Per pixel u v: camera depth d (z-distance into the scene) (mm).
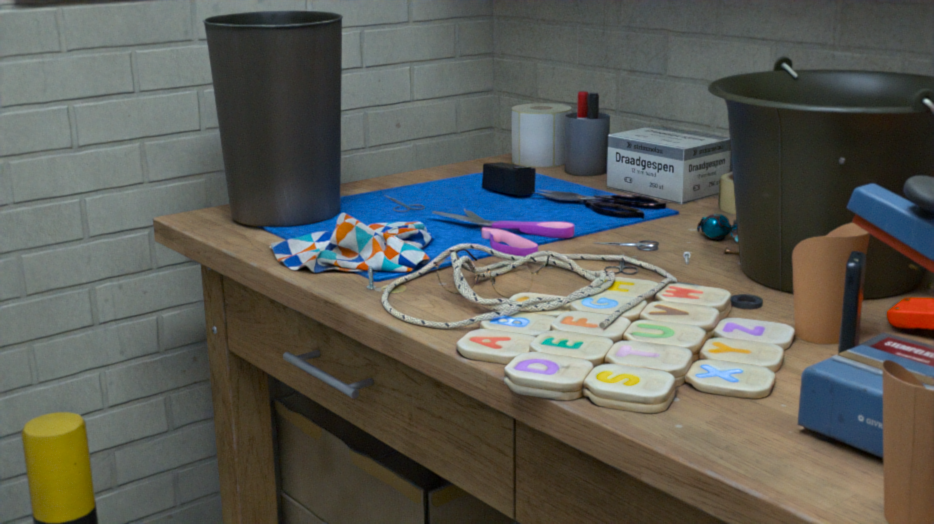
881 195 938
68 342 1866
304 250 1564
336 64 1652
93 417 1923
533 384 1087
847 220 1301
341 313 1364
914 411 804
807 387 987
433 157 2254
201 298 2001
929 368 977
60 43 1752
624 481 1101
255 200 1669
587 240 1606
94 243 1857
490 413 1253
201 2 1880
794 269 1211
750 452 971
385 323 1294
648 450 990
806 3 1699
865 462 951
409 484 1586
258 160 1638
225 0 1906
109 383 1928
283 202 1665
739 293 1374
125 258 1896
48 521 1667
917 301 1252
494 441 1257
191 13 1873
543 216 1720
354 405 1488
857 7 1634
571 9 2089
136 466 1994
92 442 1932
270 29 1550
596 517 1145
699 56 1877
